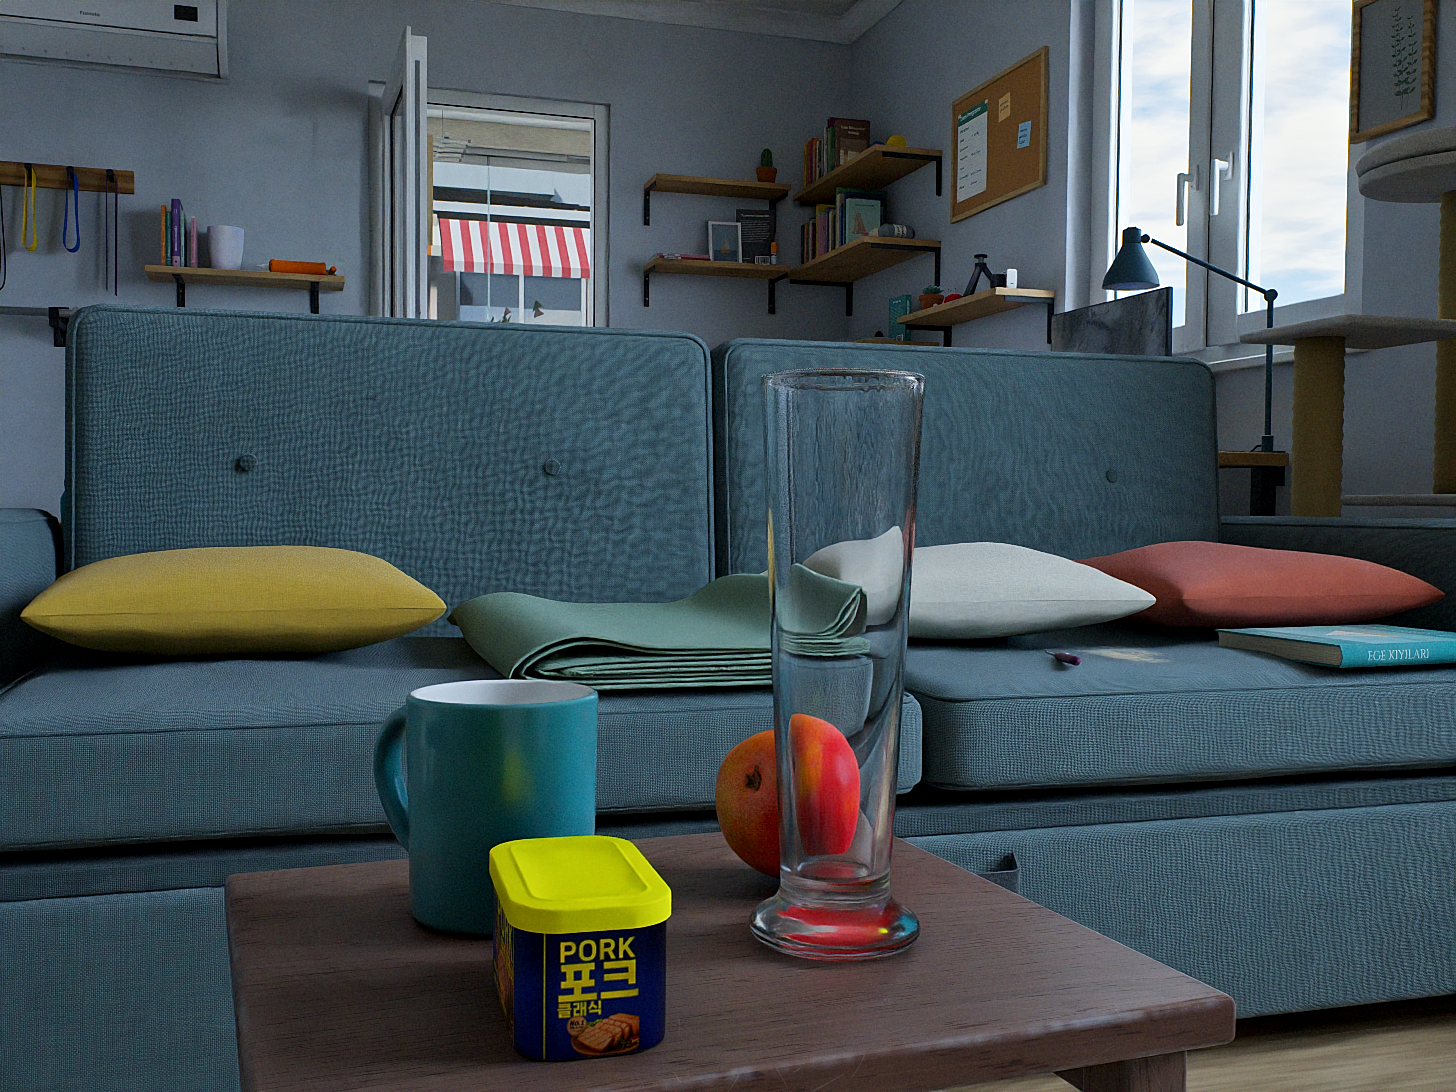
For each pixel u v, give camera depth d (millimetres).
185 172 4966
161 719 1195
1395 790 1584
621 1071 430
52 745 1150
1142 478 2310
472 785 554
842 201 5219
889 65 5339
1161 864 1477
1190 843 1487
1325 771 1568
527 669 1375
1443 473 2566
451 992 499
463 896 557
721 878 653
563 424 2027
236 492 1891
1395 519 2066
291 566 1513
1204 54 3591
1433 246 2795
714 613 1681
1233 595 1807
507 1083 421
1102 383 2306
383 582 1519
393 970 522
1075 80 4106
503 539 1996
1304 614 1858
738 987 506
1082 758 1439
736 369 2125
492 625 1534
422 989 501
